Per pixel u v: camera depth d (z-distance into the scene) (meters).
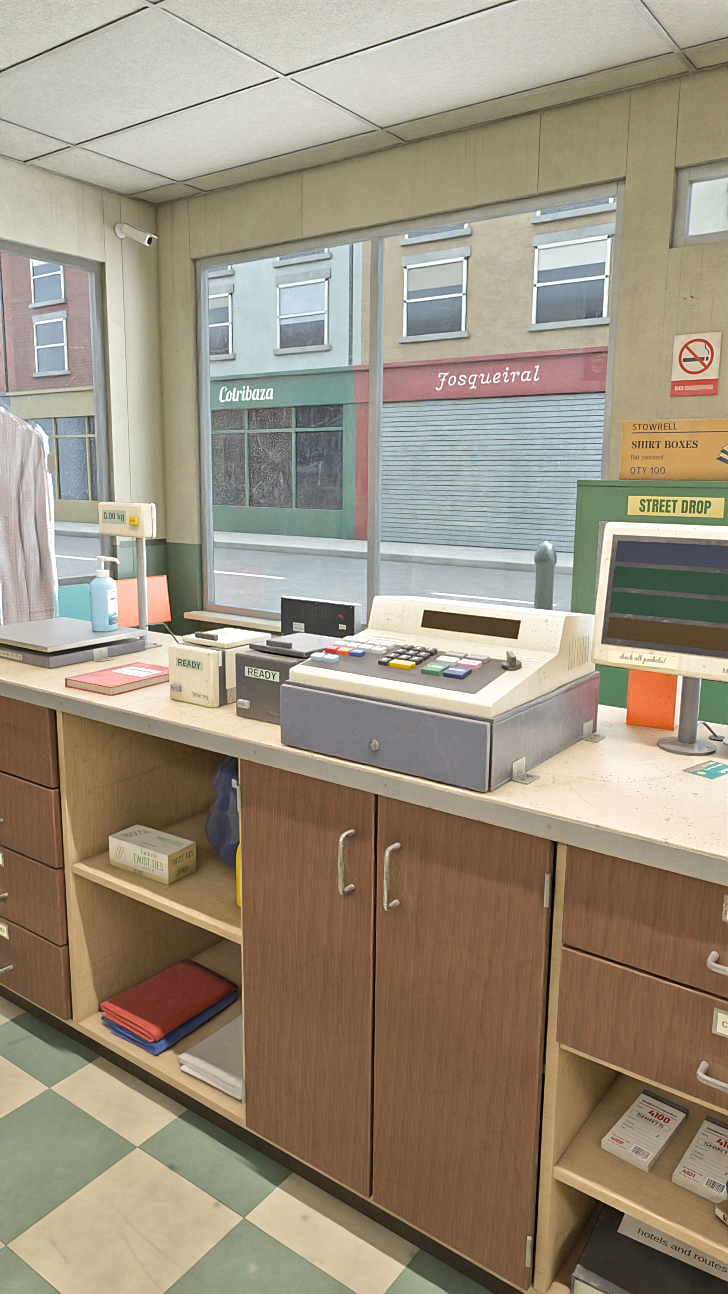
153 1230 1.672
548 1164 1.397
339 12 2.765
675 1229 1.290
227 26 2.869
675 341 3.334
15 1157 1.847
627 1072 1.300
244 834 1.670
